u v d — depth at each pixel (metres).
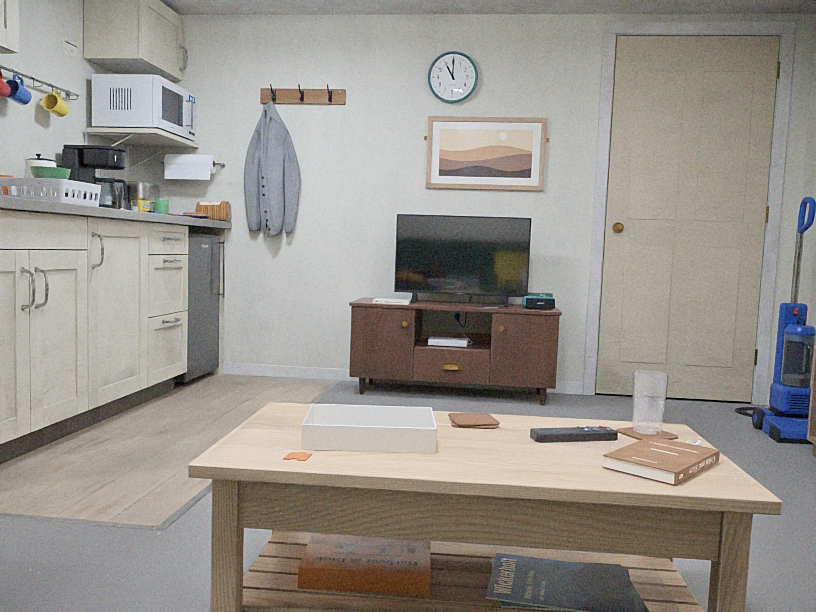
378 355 3.794
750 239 3.927
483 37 4.007
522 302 3.806
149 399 3.552
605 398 4.010
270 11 4.079
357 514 1.218
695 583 1.758
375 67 4.093
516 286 3.896
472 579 1.423
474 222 3.895
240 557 1.259
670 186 3.950
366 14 4.071
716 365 3.999
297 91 4.139
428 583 1.349
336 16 4.095
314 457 1.257
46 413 2.603
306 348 4.278
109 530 1.951
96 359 2.918
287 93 4.147
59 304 2.664
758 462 2.840
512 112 4.022
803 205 3.327
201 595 1.610
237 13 4.135
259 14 4.139
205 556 1.811
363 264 4.195
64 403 2.711
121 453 2.656
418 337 3.992
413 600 1.337
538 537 1.195
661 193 3.959
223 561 1.235
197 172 4.142
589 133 3.981
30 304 2.434
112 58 3.744
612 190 3.993
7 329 2.383
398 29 4.060
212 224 3.959
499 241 3.887
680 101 3.907
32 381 2.514
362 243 4.186
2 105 3.168
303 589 1.356
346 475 1.173
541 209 4.047
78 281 2.766
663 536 1.177
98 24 3.732
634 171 3.967
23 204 2.367
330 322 4.248
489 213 4.083
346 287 4.219
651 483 1.180
